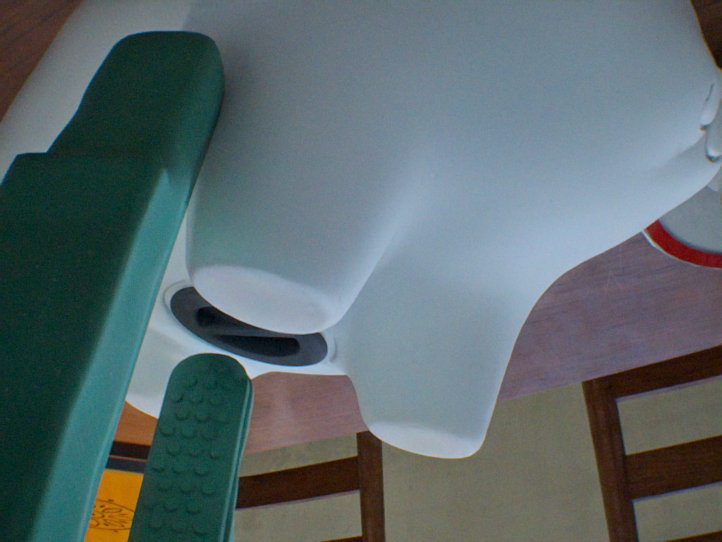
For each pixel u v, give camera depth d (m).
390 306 0.139
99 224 0.075
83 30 0.142
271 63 0.115
